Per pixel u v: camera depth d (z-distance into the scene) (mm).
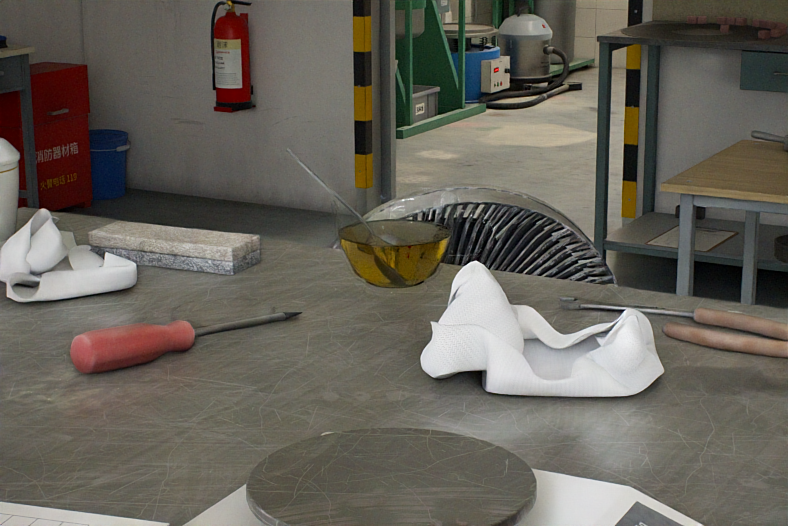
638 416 1006
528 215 1666
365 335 1178
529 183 7020
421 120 8631
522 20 9579
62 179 6432
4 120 6194
